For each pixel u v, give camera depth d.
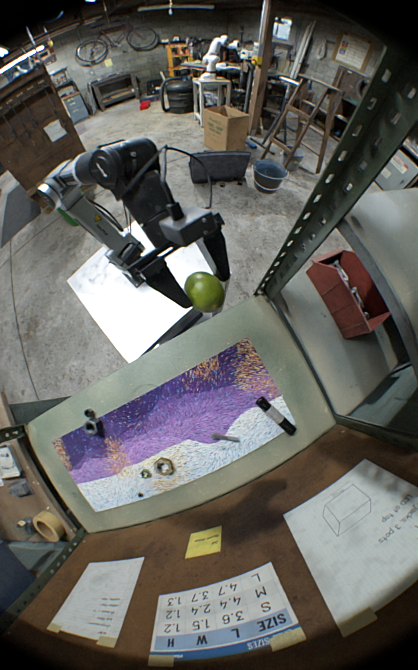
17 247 1.525
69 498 0.456
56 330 1.378
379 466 0.243
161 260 0.238
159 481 0.469
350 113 1.279
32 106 0.423
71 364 1.339
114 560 0.278
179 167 1.615
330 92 0.542
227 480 0.473
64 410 0.501
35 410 0.633
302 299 0.542
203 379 0.509
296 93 0.734
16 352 1.355
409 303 0.188
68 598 0.121
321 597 0.081
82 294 0.649
